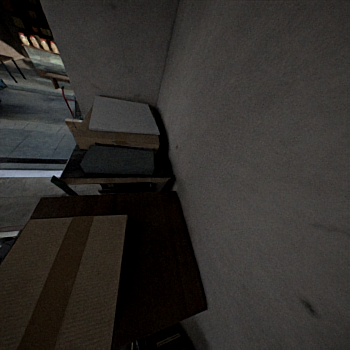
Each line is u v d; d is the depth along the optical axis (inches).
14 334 7.55
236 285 10.67
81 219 12.60
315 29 6.39
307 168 6.57
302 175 6.75
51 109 128.86
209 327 14.00
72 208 17.52
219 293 12.61
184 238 18.62
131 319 12.15
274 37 8.23
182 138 22.38
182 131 22.45
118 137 24.75
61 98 148.79
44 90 142.05
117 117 28.63
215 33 14.10
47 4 23.70
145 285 14.05
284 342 7.36
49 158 88.75
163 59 33.87
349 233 5.28
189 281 15.30
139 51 31.68
